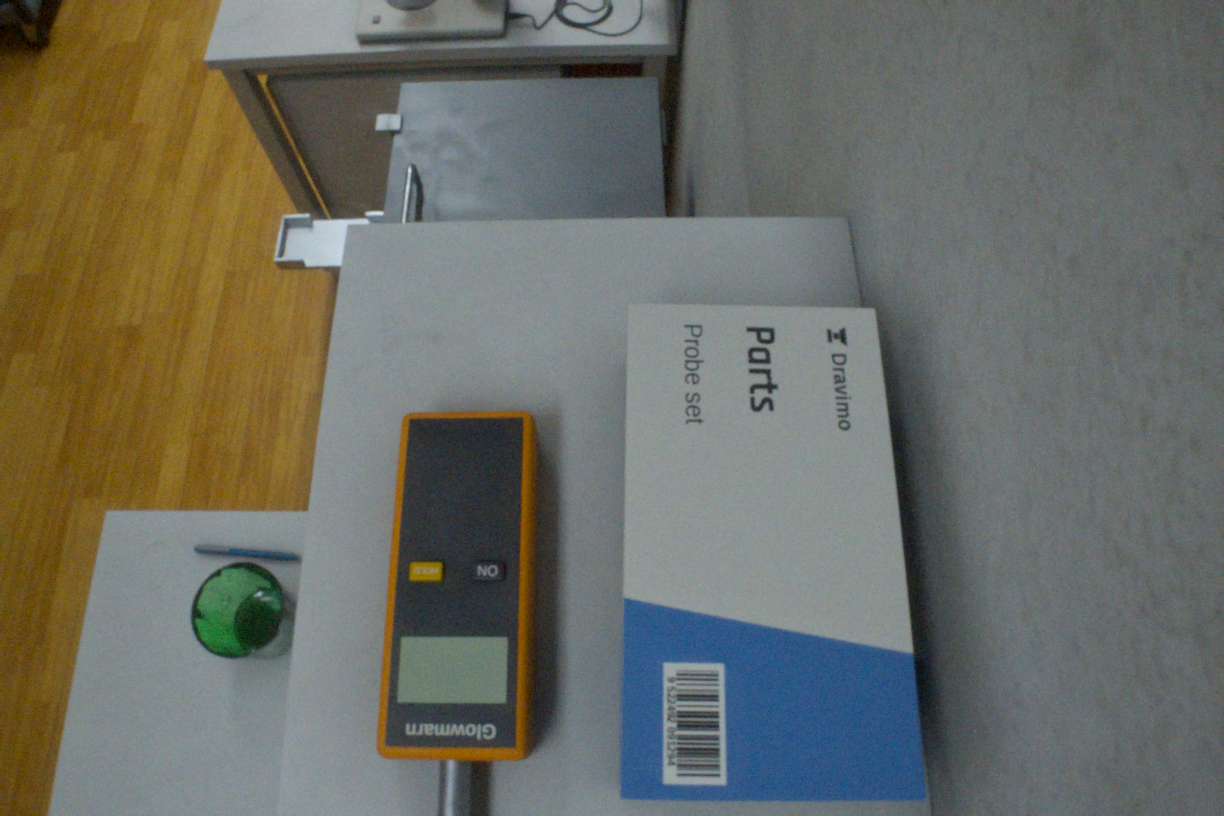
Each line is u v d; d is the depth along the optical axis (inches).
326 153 66.91
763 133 27.34
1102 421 8.65
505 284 17.39
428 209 42.63
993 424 11.28
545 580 14.89
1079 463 9.11
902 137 14.55
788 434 13.45
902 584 12.43
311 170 68.95
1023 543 10.42
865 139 16.66
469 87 46.01
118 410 74.67
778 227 17.89
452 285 17.39
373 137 65.31
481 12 53.19
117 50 93.65
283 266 44.29
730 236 17.81
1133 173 7.98
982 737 11.50
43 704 64.05
